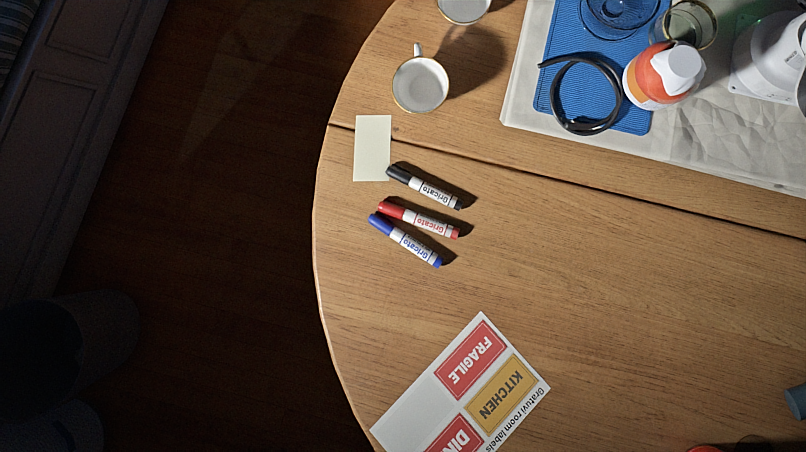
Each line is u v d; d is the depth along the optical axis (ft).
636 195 3.180
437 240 3.118
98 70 5.341
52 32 4.692
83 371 4.464
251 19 5.994
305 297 5.336
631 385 2.946
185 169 5.620
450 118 3.280
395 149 3.237
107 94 5.507
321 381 5.164
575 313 3.029
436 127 3.268
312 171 5.615
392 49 3.379
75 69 5.060
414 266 3.086
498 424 2.899
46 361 5.014
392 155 3.229
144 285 5.361
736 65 3.237
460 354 2.977
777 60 2.961
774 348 2.988
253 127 5.720
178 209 5.528
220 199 5.550
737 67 3.231
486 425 2.898
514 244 3.113
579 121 3.195
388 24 3.417
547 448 2.877
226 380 5.166
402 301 3.043
